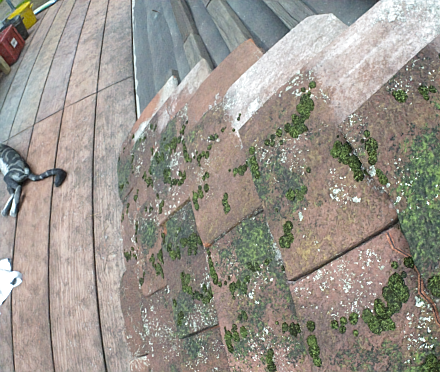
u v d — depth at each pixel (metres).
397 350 0.150
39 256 1.118
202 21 0.639
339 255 0.213
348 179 0.212
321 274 0.211
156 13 0.947
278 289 0.252
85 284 1.003
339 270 0.200
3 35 2.383
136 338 0.471
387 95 0.186
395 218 0.181
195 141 0.403
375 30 0.217
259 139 0.294
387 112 0.183
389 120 0.181
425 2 0.182
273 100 0.291
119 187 0.691
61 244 1.121
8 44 2.260
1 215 1.313
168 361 0.370
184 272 0.376
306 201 0.237
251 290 0.273
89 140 1.395
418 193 0.157
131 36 1.859
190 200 0.417
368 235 0.192
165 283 0.426
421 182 0.157
